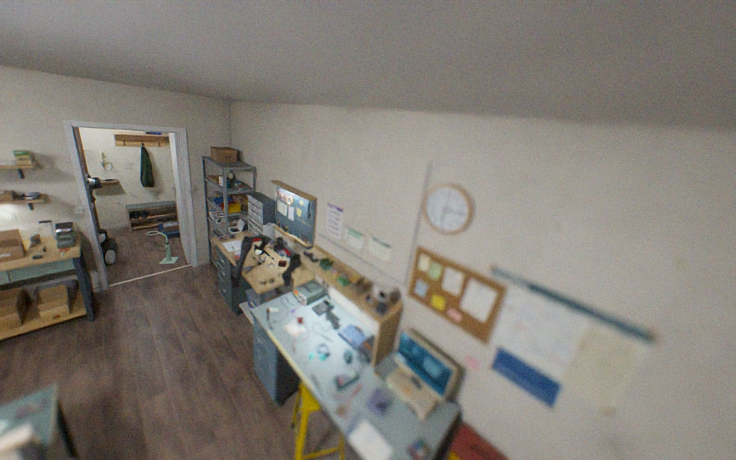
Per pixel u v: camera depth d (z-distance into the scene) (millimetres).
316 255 2406
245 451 1896
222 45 558
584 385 1173
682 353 949
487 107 1018
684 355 946
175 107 3237
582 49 338
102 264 3189
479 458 1438
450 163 1476
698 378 930
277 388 2112
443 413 1576
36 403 1388
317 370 1747
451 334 1628
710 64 334
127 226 4971
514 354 1372
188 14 392
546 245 1202
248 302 3051
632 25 262
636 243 993
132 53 802
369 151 1903
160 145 4971
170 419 2031
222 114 3637
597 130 1026
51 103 2536
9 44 940
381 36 383
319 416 2180
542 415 1317
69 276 3007
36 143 2544
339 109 2067
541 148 1164
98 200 4592
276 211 3059
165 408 2099
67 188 2785
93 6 410
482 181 1365
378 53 471
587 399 1172
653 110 672
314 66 655
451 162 1471
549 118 1121
